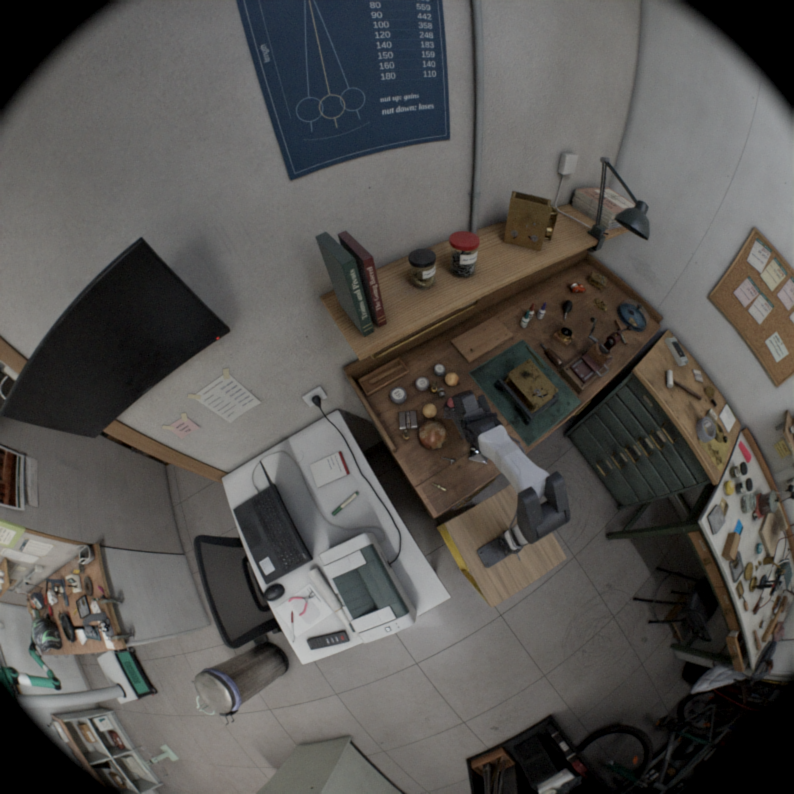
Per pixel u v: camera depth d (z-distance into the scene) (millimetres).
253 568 956
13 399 208
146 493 1601
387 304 710
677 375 944
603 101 502
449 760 795
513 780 492
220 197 412
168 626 1026
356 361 1061
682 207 657
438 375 1089
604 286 1256
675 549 1250
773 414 544
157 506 1652
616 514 1490
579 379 980
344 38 241
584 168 790
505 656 1189
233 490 1123
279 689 1149
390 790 596
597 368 960
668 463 994
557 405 983
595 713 786
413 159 552
